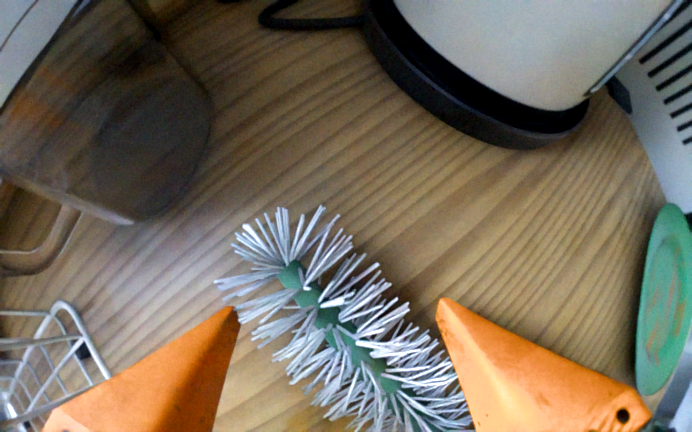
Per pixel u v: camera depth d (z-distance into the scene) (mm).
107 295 120
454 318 85
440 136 147
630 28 51
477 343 70
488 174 146
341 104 146
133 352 117
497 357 63
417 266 136
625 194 156
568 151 155
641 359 120
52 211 123
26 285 111
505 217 143
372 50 150
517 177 147
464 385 71
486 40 95
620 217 152
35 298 111
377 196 139
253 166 137
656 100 141
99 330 116
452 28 101
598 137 161
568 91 100
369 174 141
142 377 52
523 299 137
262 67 146
